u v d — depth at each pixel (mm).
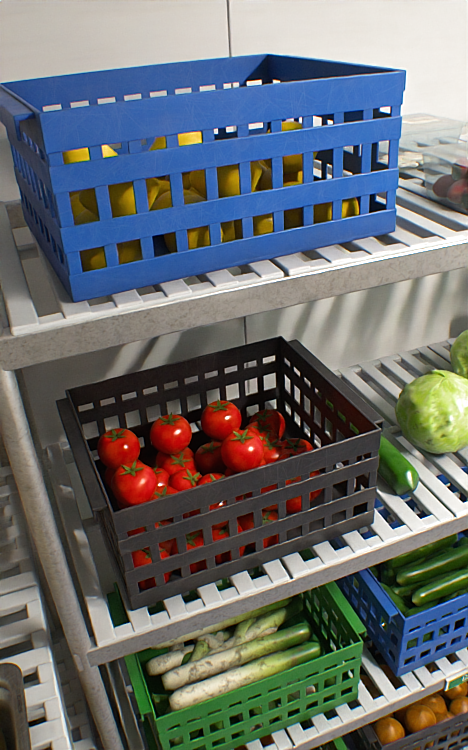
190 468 1005
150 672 1183
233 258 654
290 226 718
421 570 1303
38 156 579
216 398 1297
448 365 1317
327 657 1058
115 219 583
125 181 571
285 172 750
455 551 1334
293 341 1081
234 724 1058
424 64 1133
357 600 1293
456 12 1109
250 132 914
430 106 1178
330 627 1209
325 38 1044
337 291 678
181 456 1023
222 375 1082
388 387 1258
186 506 782
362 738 1448
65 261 585
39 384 1134
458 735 1442
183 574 835
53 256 650
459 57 1153
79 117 530
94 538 1342
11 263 703
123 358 1175
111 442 971
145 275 621
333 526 911
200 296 620
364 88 631
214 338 1230
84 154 700
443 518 947
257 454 956
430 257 706
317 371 992
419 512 1574
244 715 1053
